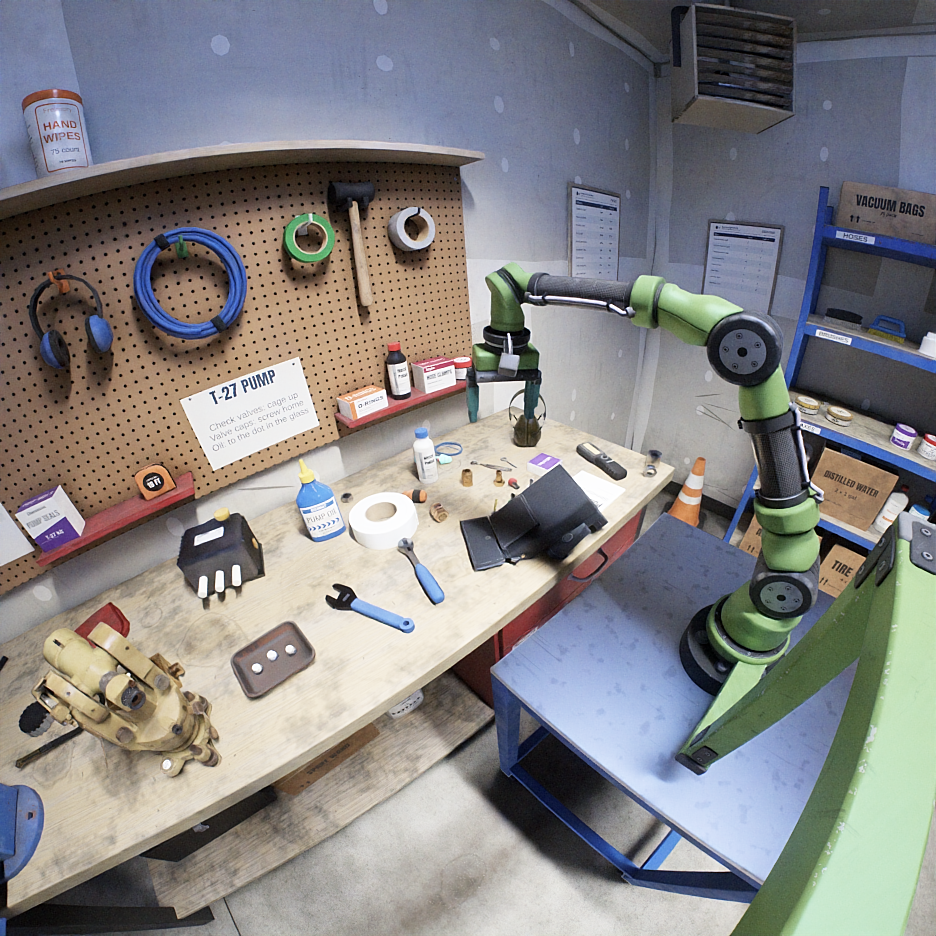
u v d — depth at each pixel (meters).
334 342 0.895
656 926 0.572
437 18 0.609
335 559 0.810
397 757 0.980
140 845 0.283
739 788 0.338
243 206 0.608
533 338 1.410
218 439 0.788
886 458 0.983
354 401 0.911
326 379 0.923
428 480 1.040
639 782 0.375
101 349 0.496
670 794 0.353
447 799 0.988
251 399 0.809
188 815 0.333
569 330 1.535
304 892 0.684
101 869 0.240
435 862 0.804
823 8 0.494
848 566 1.252
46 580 0.581
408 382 1.008
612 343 1.804
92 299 0.488
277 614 0.676
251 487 0.914
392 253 0.887
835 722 0.373
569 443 1.202
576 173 1.182
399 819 0.924
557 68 0.899
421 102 0.733
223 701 0.505
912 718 0.065
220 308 0.677
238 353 0.745
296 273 0.755
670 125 1.304
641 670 0.520
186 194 0.521
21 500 0.495
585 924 0.612
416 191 0.841
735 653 0.427
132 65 0.327
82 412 0.549
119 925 0.321
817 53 0.690
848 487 1.164
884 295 1.020
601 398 1.937
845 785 0.060
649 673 0.513
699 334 0.328
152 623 0.631
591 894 0.688
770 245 1.290
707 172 1.323
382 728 1.065
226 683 0.536
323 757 0.878
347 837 0.859
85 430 0.565
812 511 0.328
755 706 0.238
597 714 0.468
